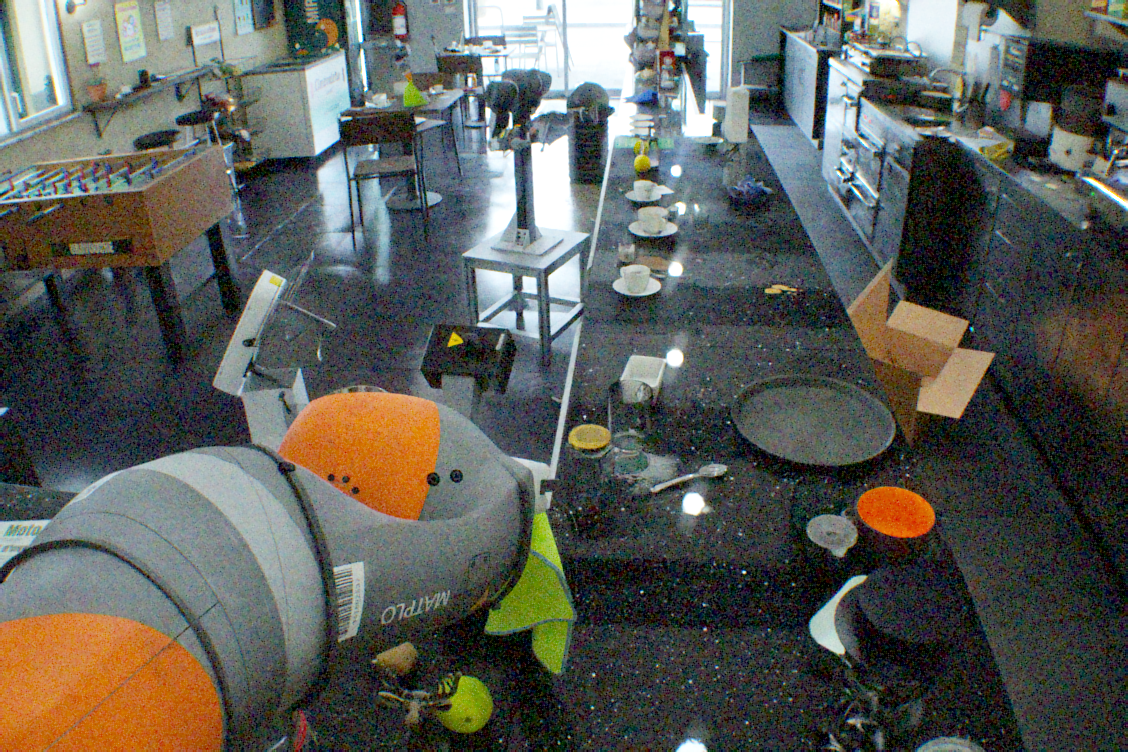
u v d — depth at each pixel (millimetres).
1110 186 2376
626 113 3794
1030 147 3185
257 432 2495
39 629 195
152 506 291
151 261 3336
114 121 4924
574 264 4544
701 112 6018
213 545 294
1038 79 3029
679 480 1274
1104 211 2287
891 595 725
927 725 845
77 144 4556
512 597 913
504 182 6043
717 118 3571
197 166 3597
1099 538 2220
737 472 1301
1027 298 2824
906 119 3946
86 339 3956
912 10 4956
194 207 3601
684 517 1209
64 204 3227
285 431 2504
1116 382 2172
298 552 334
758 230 2301
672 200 2561
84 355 3791
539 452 2964
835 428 1392
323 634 340
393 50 4887
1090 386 2336
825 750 832
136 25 5009
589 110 3308
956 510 2557
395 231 5159
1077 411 2419
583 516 1220
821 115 6645
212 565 286
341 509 372
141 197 3182
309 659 332
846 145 4815
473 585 443
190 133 5930
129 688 205
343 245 4976
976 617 985
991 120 3787
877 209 4243
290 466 363
